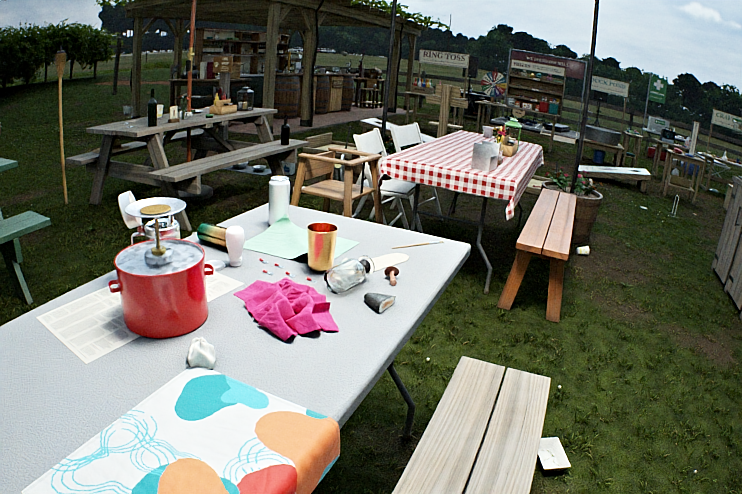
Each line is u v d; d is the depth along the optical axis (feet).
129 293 2.773
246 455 2.087
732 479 4.524
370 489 4.762
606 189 20.213
